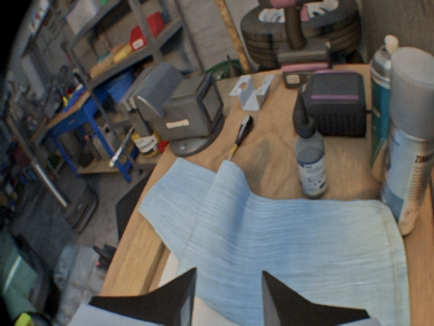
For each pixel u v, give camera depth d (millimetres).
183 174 491
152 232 411
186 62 1750
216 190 337
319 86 401
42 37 1765
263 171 427
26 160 3777
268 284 112
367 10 887
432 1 201
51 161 3218
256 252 339
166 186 473
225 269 317
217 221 323
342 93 370
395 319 213
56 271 1957
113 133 1952
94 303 72
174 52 1712
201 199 430
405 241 262
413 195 209
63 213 2042
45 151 3842
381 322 220
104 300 75
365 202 298
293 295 99
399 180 212
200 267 303
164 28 1438
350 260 282
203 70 1742
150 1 1431
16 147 3749
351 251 288
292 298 96
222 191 336
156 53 1278
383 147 284
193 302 115
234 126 533
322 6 890
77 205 2030
